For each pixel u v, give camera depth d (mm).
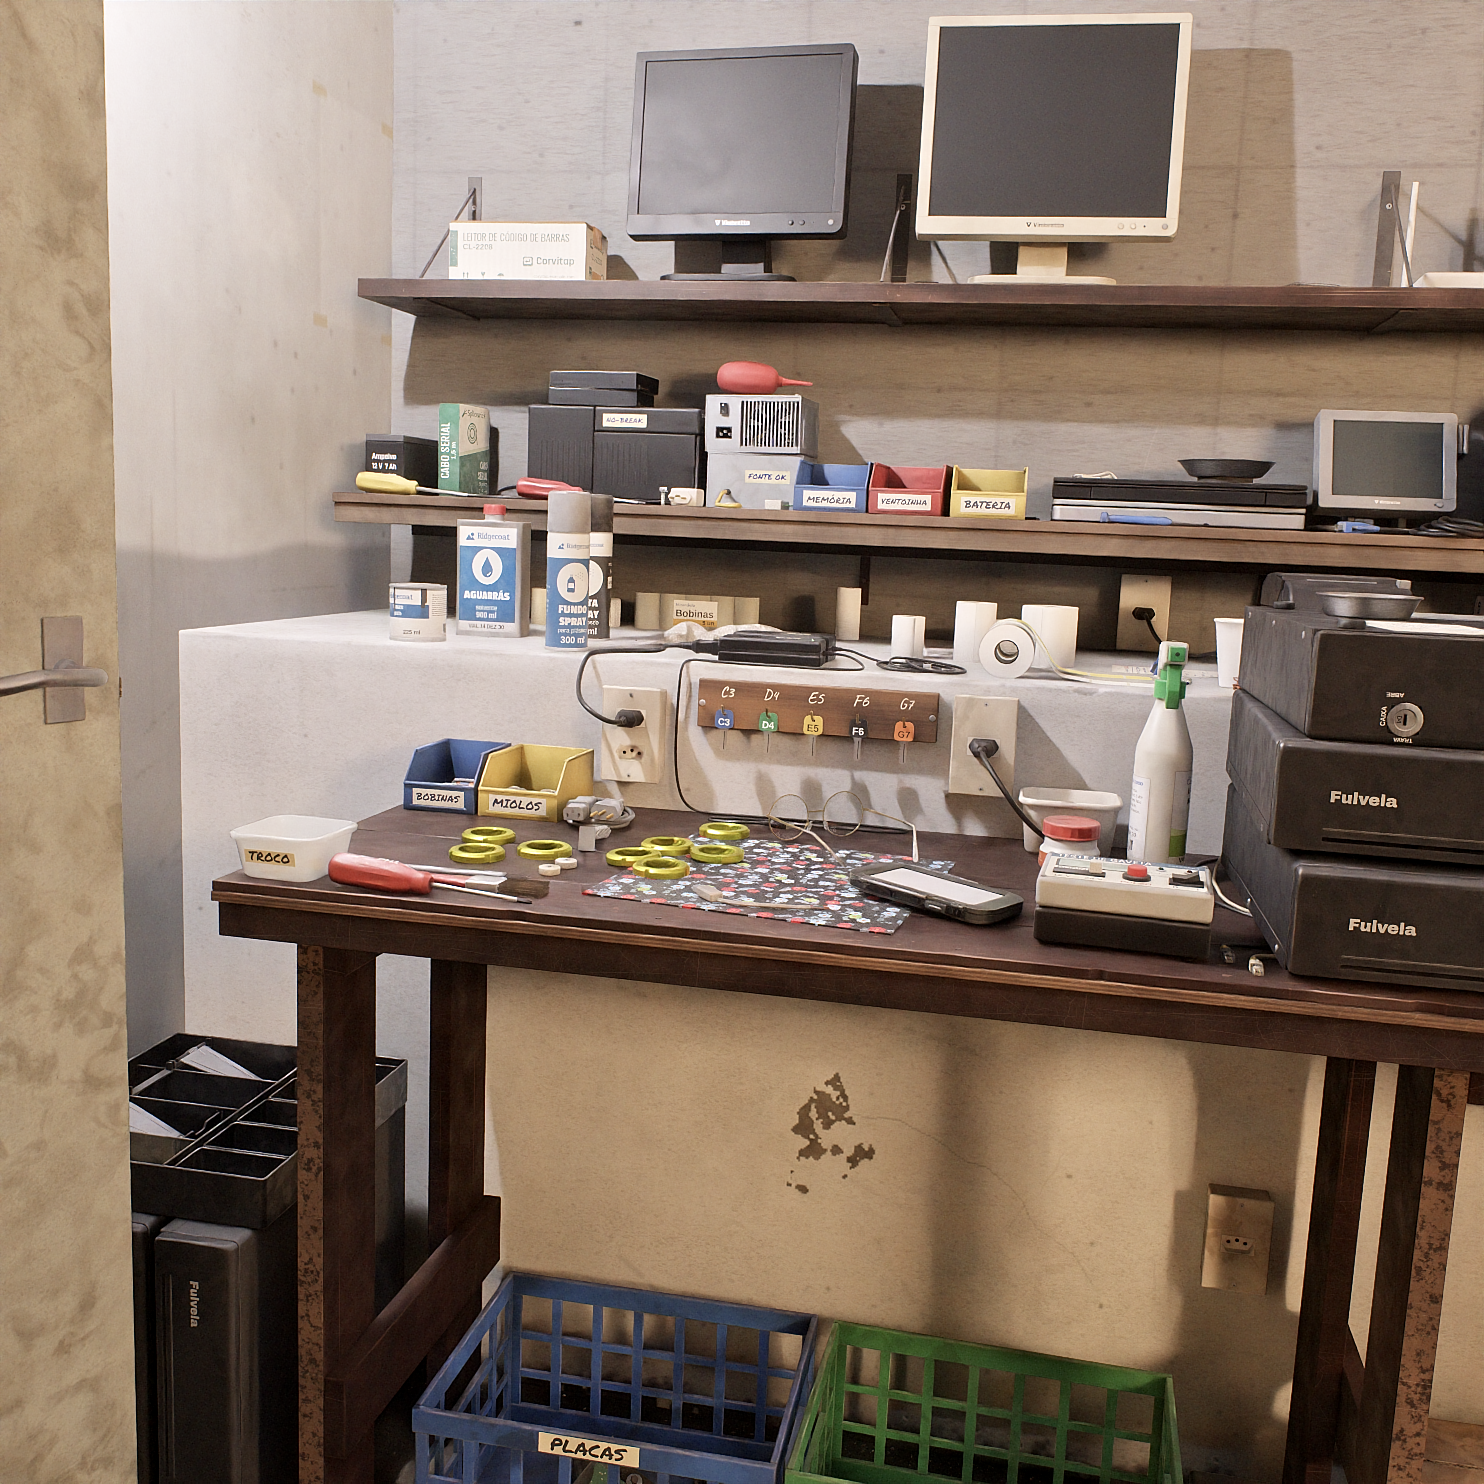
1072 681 1745
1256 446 2189
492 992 1890
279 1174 1551
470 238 2223
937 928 1308
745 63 2145
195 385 1911
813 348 2306
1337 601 1404
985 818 1725
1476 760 1153
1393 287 1922
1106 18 2038
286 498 2155
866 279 2275
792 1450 1501
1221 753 1658
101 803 1334
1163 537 1956
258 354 2054
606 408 2223
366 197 2329
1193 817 1674
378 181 2365
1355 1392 1526
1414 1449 1253
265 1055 1908
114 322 1741
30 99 1201
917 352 2274
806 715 1739
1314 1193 1651
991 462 2273
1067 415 2240
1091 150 2054
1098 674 1845
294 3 2080
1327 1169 1592
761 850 1582
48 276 1232
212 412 1953
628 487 2232
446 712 1850
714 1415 1801
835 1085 1810
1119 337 2208
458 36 2356
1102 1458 1694
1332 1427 1581
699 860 1510
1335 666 1178
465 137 2377
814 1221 1840
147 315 1802
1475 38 2054
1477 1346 1689
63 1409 1369
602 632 2021
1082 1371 1684
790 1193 1842
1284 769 1187
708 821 1733
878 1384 1853
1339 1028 1174
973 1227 1797
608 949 1298
